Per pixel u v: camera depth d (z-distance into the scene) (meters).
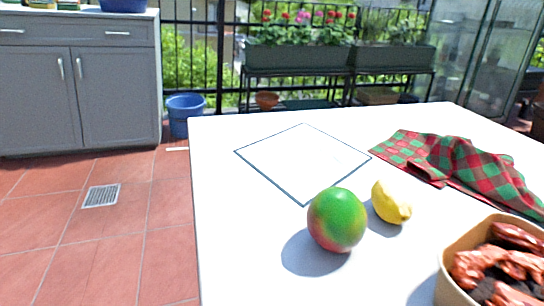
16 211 1.263
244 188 0.430
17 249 1.094
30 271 1.019
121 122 1.672
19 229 1.178
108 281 1.006
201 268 0.306
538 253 0.299
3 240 1.126
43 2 1.440
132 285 0.999
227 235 0.348
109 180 1.497
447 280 0.259
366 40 2.304
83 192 1.402
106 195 1.396
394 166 0.516
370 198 0.430
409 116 0.738
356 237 0.308
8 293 0.945
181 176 1.571
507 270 0.283
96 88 1.570
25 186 1.411
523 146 0.628
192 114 1.887
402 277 0.313
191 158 0.494
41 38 1.415
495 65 2.485
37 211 1.272
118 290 0.980
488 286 0.279
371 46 2.176
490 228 0.347
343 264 0.323
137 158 1.696
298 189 0.435
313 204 0.317
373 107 0.778
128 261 1.082
